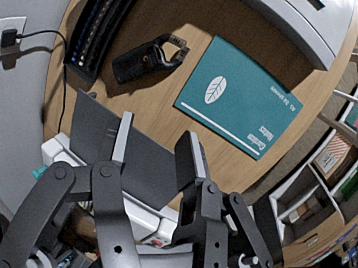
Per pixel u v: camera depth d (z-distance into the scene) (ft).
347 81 2.321
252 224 0.228
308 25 0.416
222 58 0.729
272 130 0.831
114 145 0.233
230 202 0.244
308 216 2.790
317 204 2.560
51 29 0.722
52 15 0.627
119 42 0.795
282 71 0.679
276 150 0.887
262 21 0.585
